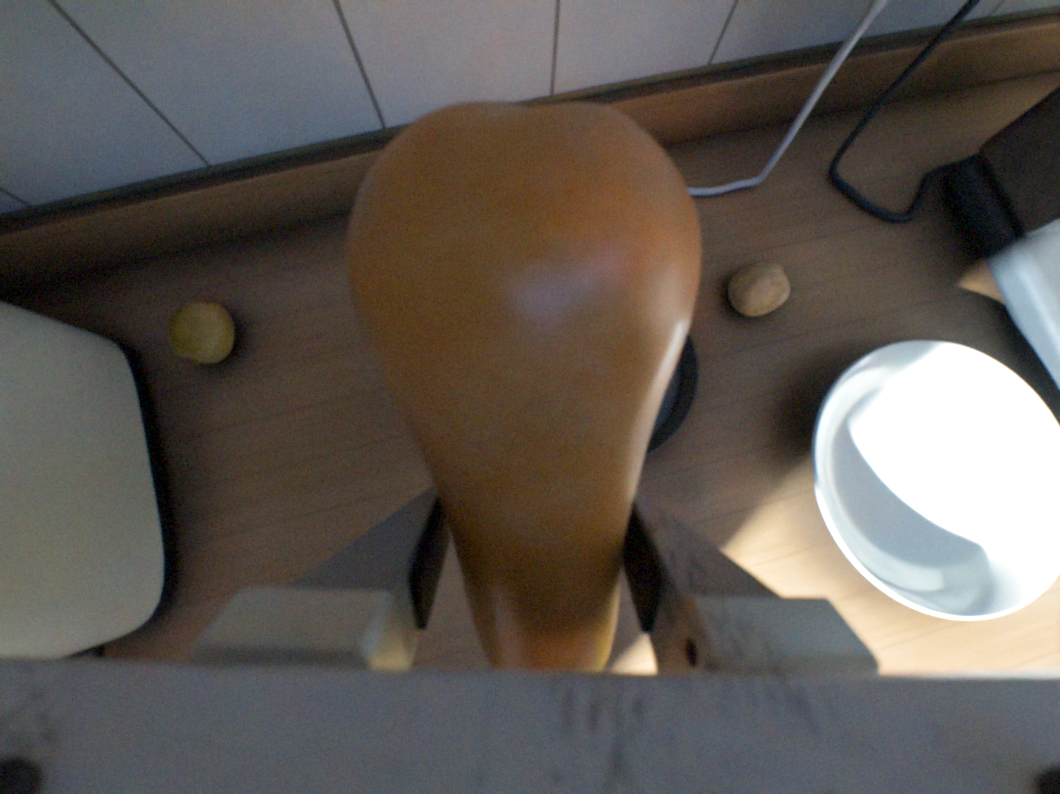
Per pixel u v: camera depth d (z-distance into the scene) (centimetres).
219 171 32.5
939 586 30.6
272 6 23.2
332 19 24.6
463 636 32.0
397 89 29.7
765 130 41.1
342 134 32.0
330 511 33.5
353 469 34.1
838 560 33.6
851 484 33.6
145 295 36.5
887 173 40.5
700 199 39.5
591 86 33.6
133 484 30.2
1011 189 34.4
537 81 31.9
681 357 34.9
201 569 32.5
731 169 40.2
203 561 32.6
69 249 33.7
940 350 32.8
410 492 33.9
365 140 33.3
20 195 29.6
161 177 31.4
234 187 32.4
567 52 30.3
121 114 26.4
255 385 35.3
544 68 31.1
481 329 5.1
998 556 31.5
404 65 28.3
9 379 24.3
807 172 40.3
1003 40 37.5
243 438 34.4
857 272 38.4
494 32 27.7
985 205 36.5
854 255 38.8
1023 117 32.5
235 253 37.5
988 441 34.0
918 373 34.0
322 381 35.4
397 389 6.4
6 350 24.7
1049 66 42.5
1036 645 32.7
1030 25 36.9
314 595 5.5
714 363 36.5
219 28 23.5
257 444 34.4
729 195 39.6
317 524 33.3
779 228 39.1
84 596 25.0
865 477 33.9
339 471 34.1
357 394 35.3
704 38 31.9
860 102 41.1
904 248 39.0
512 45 28.8
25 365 25.5
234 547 32.8
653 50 31.8
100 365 30.8
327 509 33.5
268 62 25.9
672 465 34.8
